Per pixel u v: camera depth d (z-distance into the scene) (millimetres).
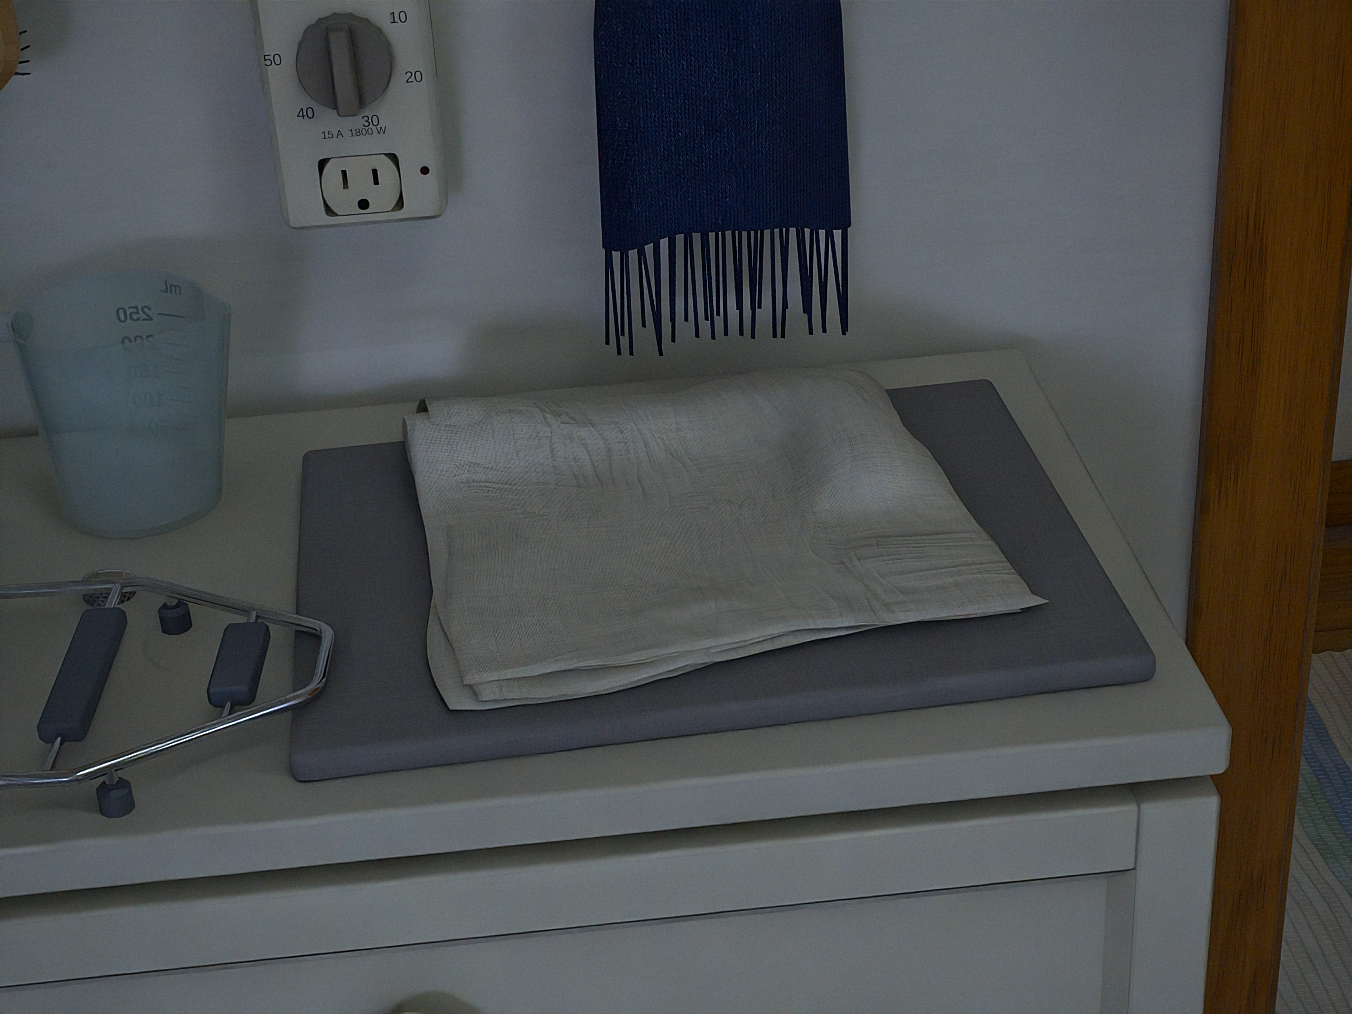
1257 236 1003
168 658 817
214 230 969
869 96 969
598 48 892
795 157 908
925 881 761
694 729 751
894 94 969
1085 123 984
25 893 728
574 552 831
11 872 724
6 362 990
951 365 1000
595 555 831
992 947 789
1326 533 2619
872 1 948
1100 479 1074
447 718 751
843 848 751
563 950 770
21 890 727
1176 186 1003
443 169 923
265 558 878
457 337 1005
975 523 839
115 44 926
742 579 805
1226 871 1180
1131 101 982
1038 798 760
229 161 955
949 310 1022
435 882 741
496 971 772
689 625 779
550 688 754
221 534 898
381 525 872
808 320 950
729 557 823
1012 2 955
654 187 912
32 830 728
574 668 762
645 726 748
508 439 882
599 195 979
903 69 964
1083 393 1050
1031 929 786
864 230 999
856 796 742
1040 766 743
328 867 747
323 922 745
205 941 744
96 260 971
